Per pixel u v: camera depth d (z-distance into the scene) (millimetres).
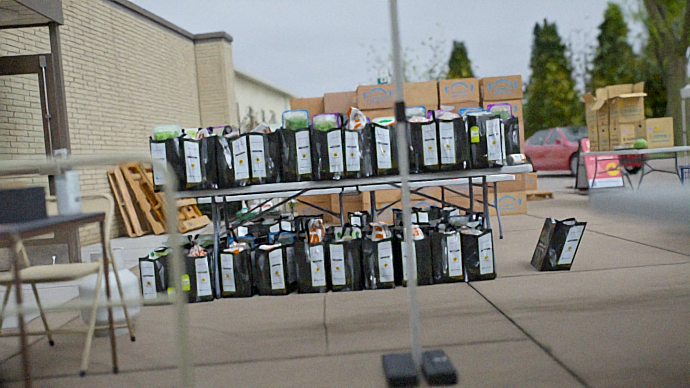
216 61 11938
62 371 2680
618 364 2269
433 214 5714
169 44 10854
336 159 3859
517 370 2283
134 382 2465
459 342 2677
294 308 3553
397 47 2230
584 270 4031
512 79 7772
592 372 2208
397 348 2656
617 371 2200
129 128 9240
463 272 3926
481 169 3921
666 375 2128
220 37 11893
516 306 3225
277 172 3897
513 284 3764
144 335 3191
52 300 4348
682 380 2074
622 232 5623
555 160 16958
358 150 3877
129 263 5974
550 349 2493
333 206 8298
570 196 10169
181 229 8563
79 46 8041
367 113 7760
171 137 3853
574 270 4054
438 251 3914
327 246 3998
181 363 1401
